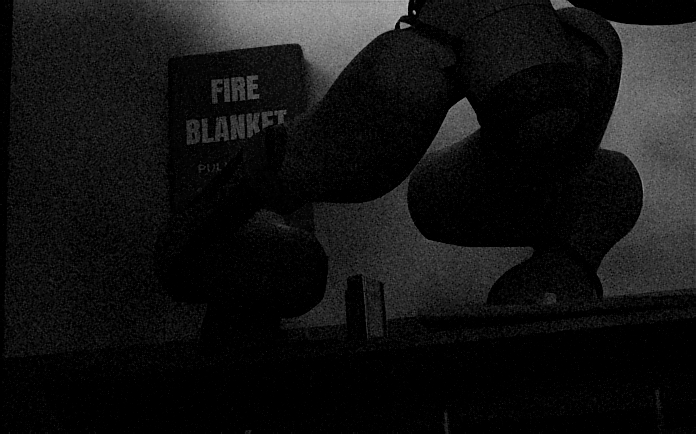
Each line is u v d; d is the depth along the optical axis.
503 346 1.542
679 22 1.930
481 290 2.350
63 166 2.496
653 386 1.581
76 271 2.419
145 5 2.605
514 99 1.683
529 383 1.593
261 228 1.963
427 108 1.725
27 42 2.596
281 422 1.599
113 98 2.538
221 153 2.434
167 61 2.558
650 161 2.411
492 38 1.704
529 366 1.580
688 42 2.490
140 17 2.597
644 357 1.580
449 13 1.737
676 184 2.392
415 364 1.562
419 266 2.374
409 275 2.369
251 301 1.958
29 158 2.507
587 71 1.785
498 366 1.576
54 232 2.450
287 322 2.355
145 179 2.474
